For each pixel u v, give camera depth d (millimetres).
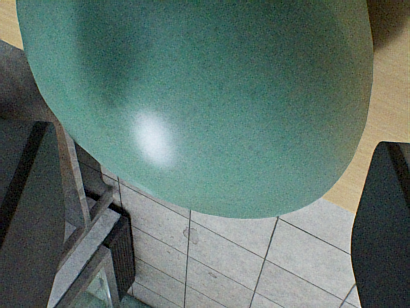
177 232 2391
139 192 2291
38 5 93
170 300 3033
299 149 103
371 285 84
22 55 1551
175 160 99
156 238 2538
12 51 1561
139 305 3262
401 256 73
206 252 2397
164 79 89
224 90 90
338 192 184
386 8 128
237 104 92
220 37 87
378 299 81
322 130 103
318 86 97
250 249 2192
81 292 2306
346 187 180
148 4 85
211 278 2568
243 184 105
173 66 88
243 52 88
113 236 2404
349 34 99
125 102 92
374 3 128
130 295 3286
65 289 2281
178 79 89
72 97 97
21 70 1612
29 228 73
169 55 87
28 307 75
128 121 95
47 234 83
